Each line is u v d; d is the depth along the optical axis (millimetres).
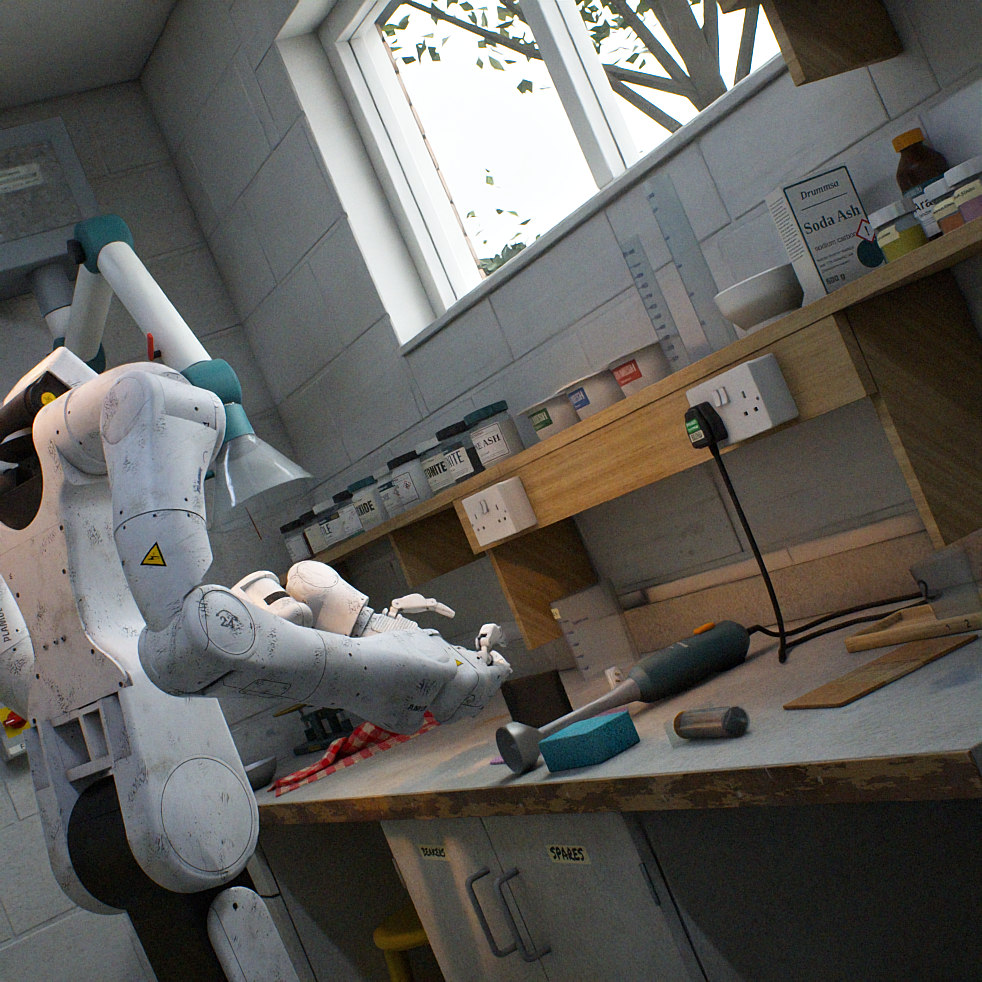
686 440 2181
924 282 1916
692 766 1634
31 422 1847
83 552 1805
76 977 3533
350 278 3368
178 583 1588
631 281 2513
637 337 2553
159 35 3807
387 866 3329
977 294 1924
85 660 1793
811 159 2080
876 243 1971
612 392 2456
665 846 1825
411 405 3331
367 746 3168
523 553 2865
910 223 1972
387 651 1765
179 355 2982
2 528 1859
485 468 2843
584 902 1977
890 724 1445
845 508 2264
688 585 2675
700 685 2165
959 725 1333
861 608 2231
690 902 1824
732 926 1841
